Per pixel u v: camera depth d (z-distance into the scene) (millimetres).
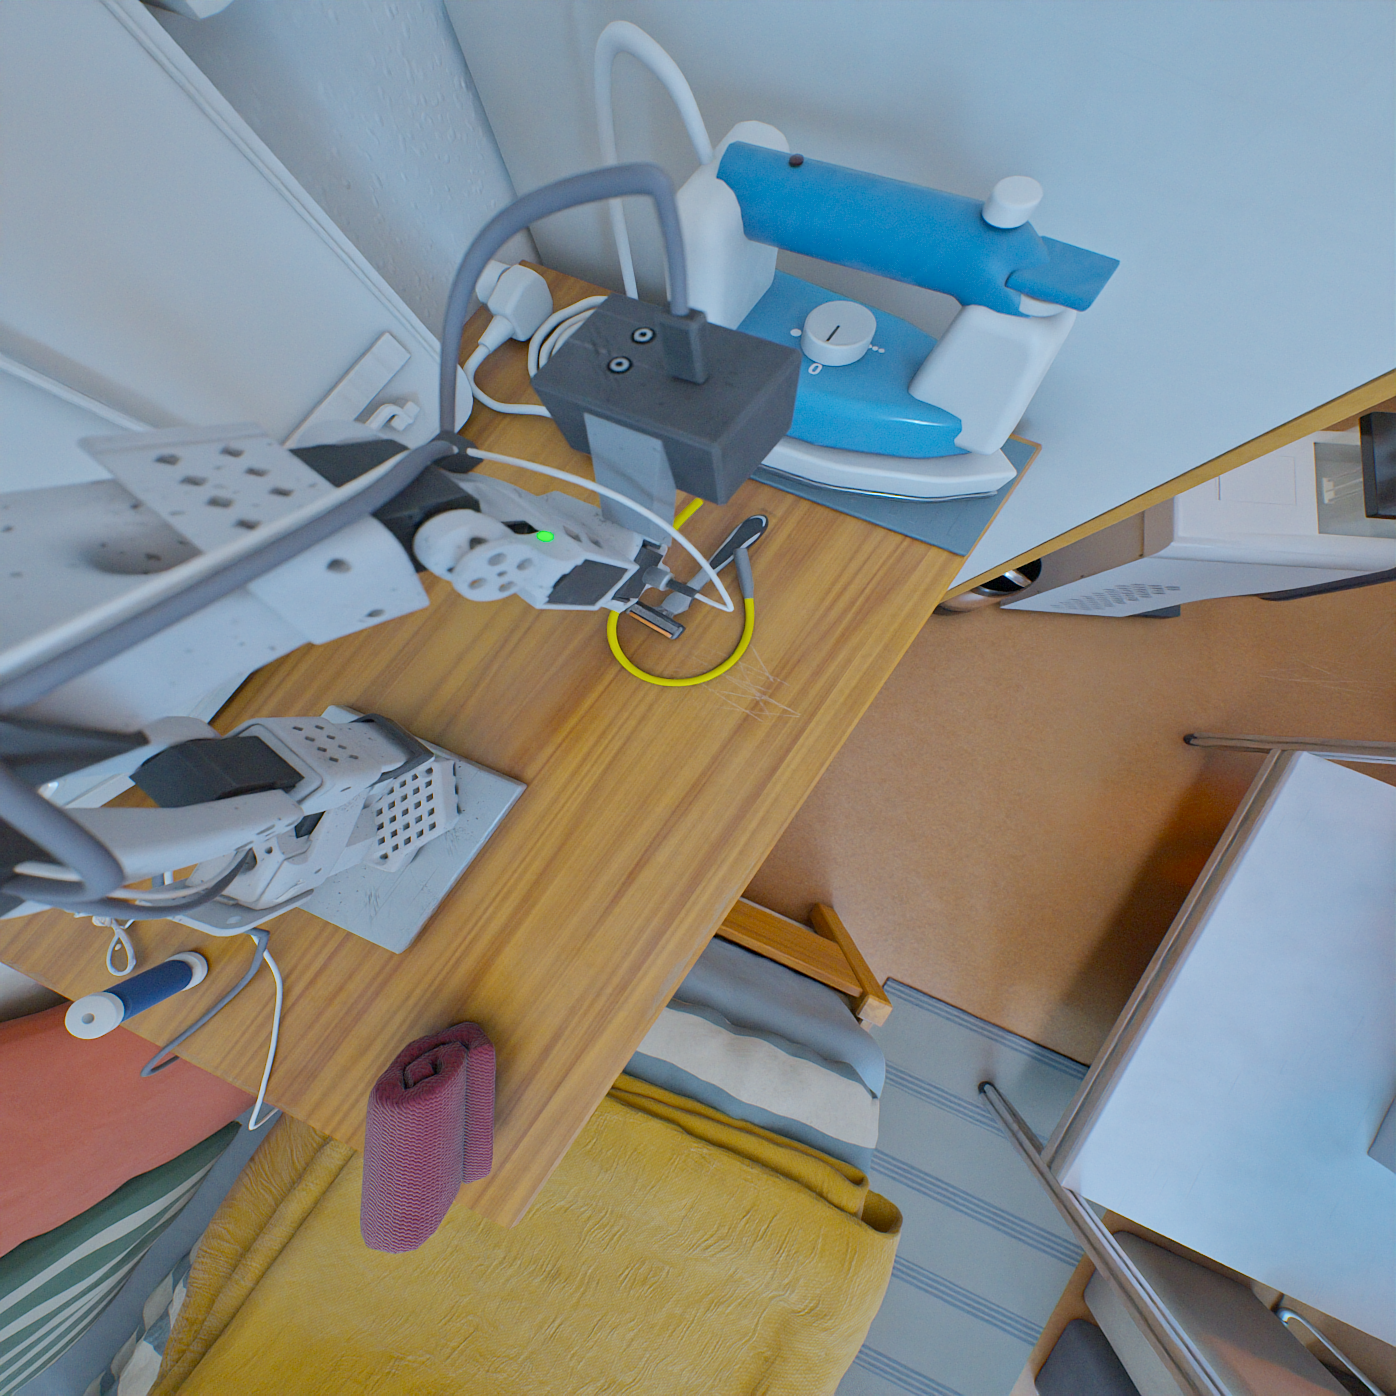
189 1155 552
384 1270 442
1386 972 813
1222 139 169
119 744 73
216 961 269
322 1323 435
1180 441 286
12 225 147
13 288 153
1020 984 1030
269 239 192
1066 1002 1023
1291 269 194
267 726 173
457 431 316
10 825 95
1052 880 1061
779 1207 442
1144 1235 957
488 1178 250
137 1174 476
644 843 275
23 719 60
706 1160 455
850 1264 424
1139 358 250
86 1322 520
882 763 1105
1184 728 1105
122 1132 404
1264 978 814
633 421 116
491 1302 446
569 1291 444
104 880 73
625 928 268
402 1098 209
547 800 279
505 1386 433
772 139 180
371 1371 430
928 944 1045
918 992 1026
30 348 161
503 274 290
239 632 83
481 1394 431
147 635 64
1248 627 1138
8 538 72
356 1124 255
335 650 295
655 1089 487
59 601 70
